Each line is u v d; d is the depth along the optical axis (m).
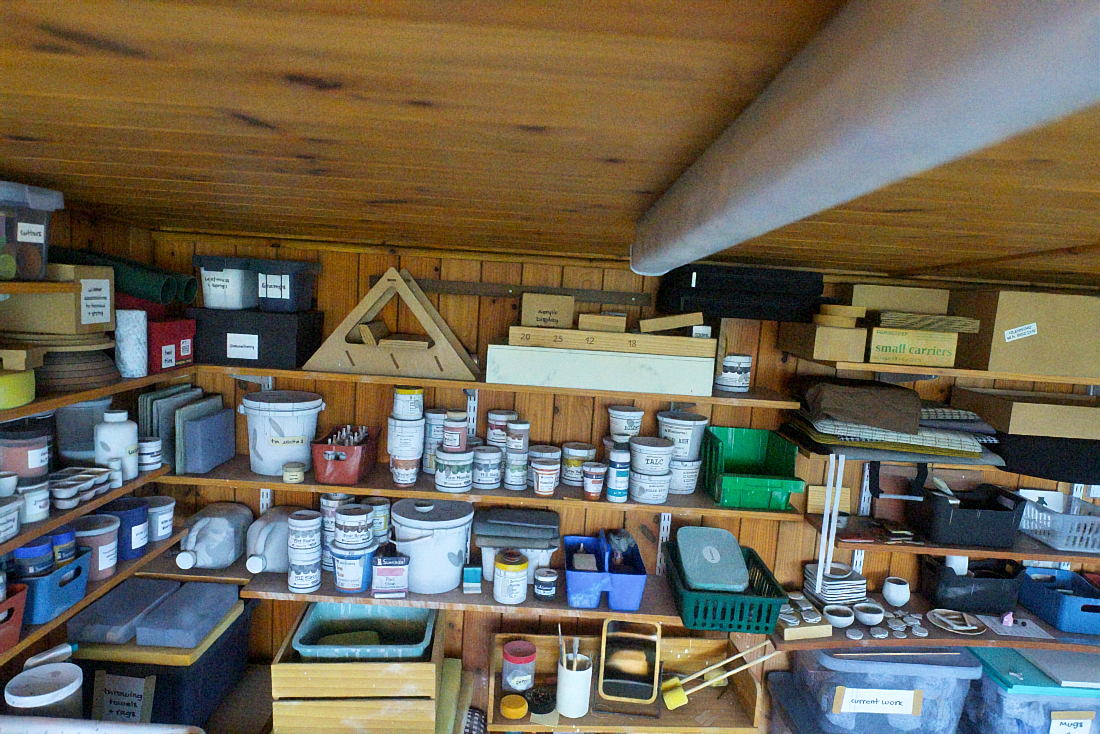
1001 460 1.641
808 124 0.420
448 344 1.715
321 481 1.750
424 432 1.901
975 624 1.830
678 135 0.682
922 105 0.301
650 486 1.746
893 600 1.933
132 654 1.539
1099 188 0.786
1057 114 0.285
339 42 0.495
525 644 1.851
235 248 1.917
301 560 1.758
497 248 1.871
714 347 1.696
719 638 1.959
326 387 1.966
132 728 1.208
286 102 0.650
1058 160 0.686
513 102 0.607
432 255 1.911
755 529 2.025
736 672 1.808
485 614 2.057
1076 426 1.682
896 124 0.326
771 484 1.712
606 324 1.709
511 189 1.019
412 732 1.673
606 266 1.916
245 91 0.624
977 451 1.599
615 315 1.796
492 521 1.873
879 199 0.922
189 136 0.811
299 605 2.053
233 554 1.868
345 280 1.927
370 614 1.881
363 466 1.798
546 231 1.471
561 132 0.695
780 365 1.961
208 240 1.904
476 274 1.925
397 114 0.667
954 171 0.751
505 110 0.632
